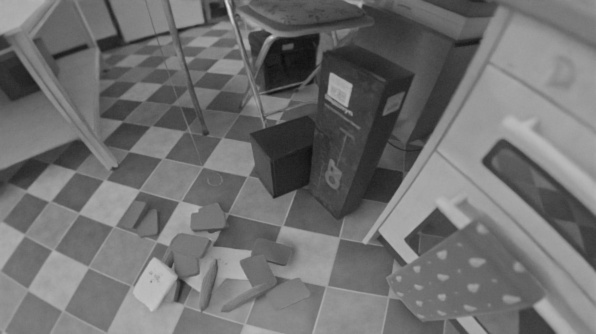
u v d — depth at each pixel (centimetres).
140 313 74.4
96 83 128.5
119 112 140.3
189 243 84.4
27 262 80.7
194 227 92.7
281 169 91.7
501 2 23.5
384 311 78.2
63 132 96.5
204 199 104.8
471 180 43.7
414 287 61.0
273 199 105.8
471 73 34.1
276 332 73.7
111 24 179.1
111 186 107.0
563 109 25.5
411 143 128.0
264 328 74.4
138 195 104.6
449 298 49.7
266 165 91.2
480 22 78.9
